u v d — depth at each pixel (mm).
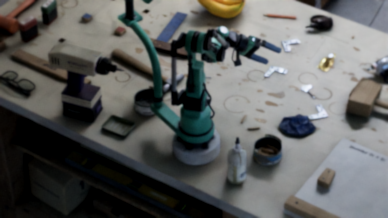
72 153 3596
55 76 3358
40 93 3295
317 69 3367
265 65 3387
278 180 2973
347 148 3046
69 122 3184
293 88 3294
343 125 3152
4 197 3856
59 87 3317
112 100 3262
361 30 3530
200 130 2968
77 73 3086
